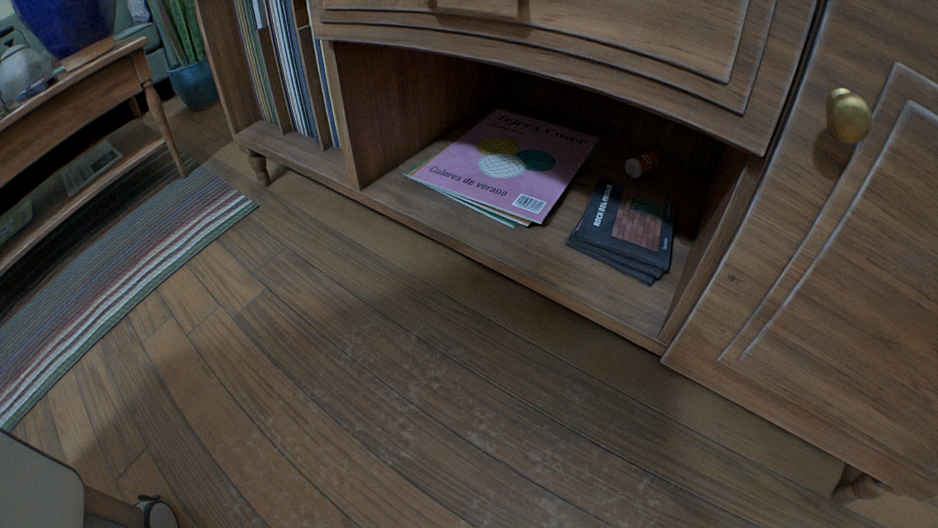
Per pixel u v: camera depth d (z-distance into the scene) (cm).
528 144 65.0
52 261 75.6
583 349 59.1
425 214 55.6
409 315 64.2
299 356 58.9
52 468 15.9
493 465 47.6
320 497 44.2
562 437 49.8
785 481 40.4
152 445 46.3
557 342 60.1
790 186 20.6
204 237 78.2
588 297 45.2
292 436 49.9
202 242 77.1
